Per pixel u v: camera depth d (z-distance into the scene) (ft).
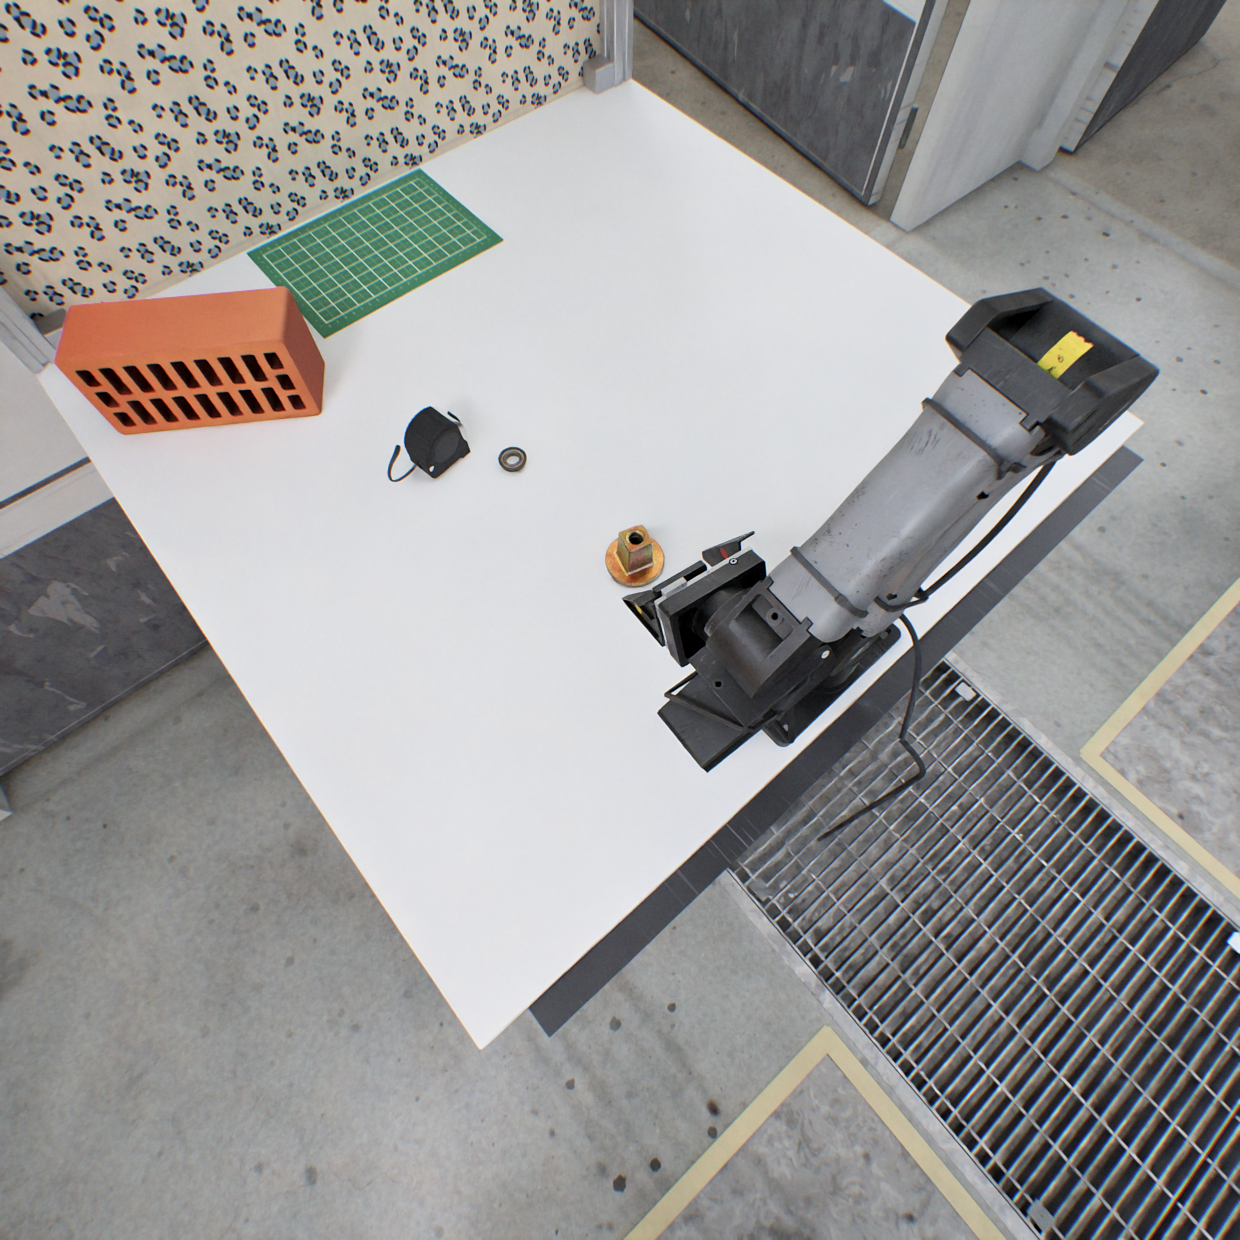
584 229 3.390
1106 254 7.582
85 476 3.910
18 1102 4.245
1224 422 6.586
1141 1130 4.223
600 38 3.778
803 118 7.977
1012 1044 4.607
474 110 3.595
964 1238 3.992
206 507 2.691
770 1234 3.994
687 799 2.229
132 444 2.819
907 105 6.949
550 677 2.402
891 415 2.904
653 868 2.139
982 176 7.949
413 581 2.557
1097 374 1.197
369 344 3.058
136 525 2.654
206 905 4.729
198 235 3.143
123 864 4.837
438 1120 4.220
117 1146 4.155
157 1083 4.291
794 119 8.093
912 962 4.654
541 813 2.208
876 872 5.069
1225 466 6.365
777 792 2.249
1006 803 5.284
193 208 3.057
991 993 4.735
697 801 2.226
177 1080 4.298
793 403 2.927
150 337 2.531
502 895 2.103
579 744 2.303
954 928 4.909
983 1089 4.498
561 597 2.533
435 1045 4.389
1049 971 4.794
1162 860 4.892
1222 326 7.125
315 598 2.525
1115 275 7.441
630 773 2.263
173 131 2.824
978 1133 4.270
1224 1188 4.104
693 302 3.179
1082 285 7.373
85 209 2.808
